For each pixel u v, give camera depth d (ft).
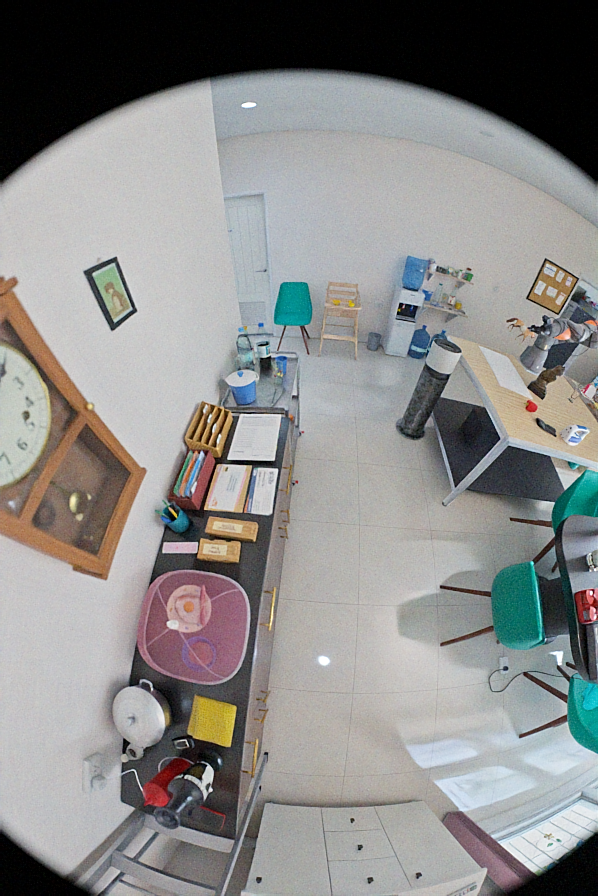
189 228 1.994
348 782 3.303
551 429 3.774
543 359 4.603
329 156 3.525
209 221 2.314
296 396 6.047
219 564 2.808
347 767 3.481
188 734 1.884
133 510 2.376
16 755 0.604
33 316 0.843
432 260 6.260
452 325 8.741
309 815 2.609
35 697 0.966
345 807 2.994
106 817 1.044
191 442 3.256
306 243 6.659
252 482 3.315
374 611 5.076
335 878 1.165
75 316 1.169
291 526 6.040
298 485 6.584
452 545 5.743
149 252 1.601
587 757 2.343
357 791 3.181
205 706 2.024
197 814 1.388
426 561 5.573
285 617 5.049
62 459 1.115
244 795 1.971
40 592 1.221
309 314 8.798
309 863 1.464
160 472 2.839
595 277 3.853
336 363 9.431
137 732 1.527
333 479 6.670
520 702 3.724
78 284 1.063
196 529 3.015
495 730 3.505
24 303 0.738
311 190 4.746
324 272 7.712
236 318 4.418
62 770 0.905
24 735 0.746
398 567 5.528
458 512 6.182
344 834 2.086
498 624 3.207
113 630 2.003
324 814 2.640
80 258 0.958
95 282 1.171
